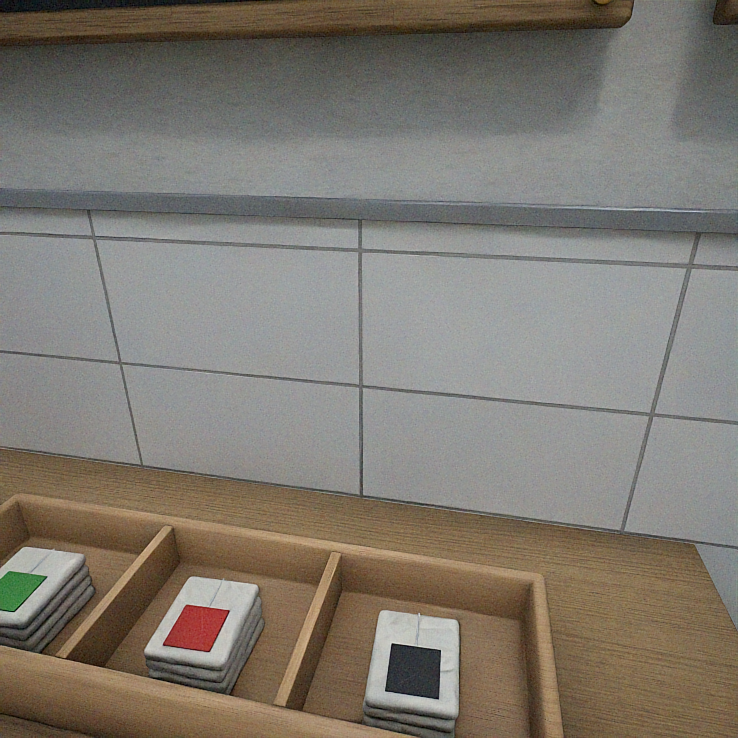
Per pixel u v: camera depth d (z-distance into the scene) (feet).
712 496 1.189
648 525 1.253
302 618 0.995
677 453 1.165
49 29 1.011
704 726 0.855
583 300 1.074
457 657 0.816
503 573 0.961
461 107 1.007
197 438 1.432
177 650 0.821
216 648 0.825
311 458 1.380
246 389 1.334
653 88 0.933
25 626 0.876
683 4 0.878
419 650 0.821
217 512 1.333
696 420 1.126
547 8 0.838
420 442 1.291
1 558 1.120
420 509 1.348
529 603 0.941
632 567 1.171
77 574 0.997
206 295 1.249
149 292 1.278
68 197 1.205
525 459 1.250
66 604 0.969
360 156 1.081
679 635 1.011
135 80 1.113
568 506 1.278
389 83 1.016
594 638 1.004
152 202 1.167
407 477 1.341
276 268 1.184
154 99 1.121
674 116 0.943
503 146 1.019
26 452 1.579
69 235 1.260
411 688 0.764
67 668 0.783
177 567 1.110
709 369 1.077
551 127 0.990
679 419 1.133
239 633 0.861
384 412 1.278
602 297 1.063
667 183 0.987
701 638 1.005
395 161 1.071
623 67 0.929
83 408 1.474
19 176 1.260
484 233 1.061
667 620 1.042
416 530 1.276
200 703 0.740
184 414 1.408
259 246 1.171
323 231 1.127
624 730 0.848
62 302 1.343
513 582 0.957
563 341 1.116
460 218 1.046
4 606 0.893
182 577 1.085
